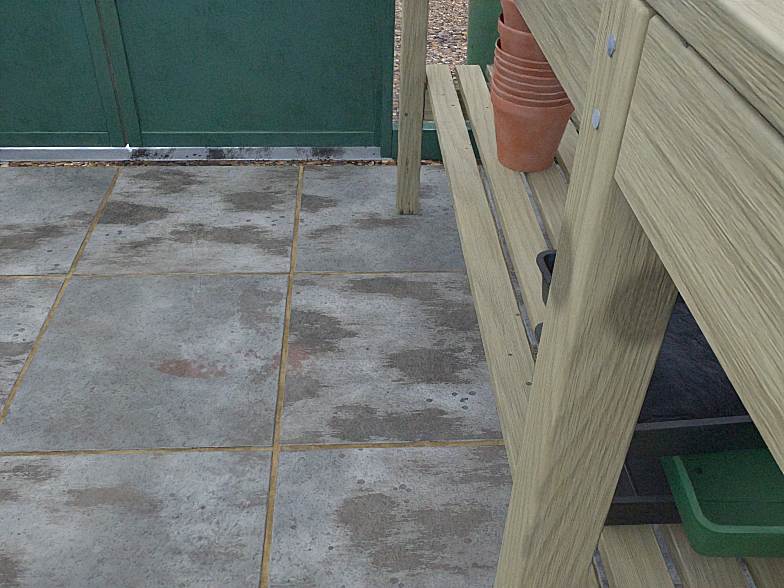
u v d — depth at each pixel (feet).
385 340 4.251
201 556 3.154
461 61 7.649
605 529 2.161
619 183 0.943
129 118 5.784
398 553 3.186
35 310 4.385
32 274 4.661
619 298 1.098
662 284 1.086
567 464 1.321
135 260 4.798
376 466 3.547
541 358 1.316
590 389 1.210
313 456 3.585
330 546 3.205
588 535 1.454
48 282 4.597
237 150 5.990
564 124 3.669
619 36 0.918
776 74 0.583
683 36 0.745
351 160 5.939
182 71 5.616
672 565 3.174
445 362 4.120
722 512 2.011
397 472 3.522
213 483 3.449
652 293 1.095
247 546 3.197
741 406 1.991
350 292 4.589
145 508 3.334
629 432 1.278
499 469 3.550
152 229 5.082
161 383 3.942
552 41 1.244
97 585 3.040
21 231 5.026
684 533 2.157
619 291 1.090
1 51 5.459
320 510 3.346
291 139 5.963
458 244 5.027
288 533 3.250
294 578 3.084
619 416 1.252
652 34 0.835
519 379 2.635
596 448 1.299
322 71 5.671
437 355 4.163
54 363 4.041
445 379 4.016
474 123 4.246
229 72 5.639
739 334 0.656
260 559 3.150
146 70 5.598
